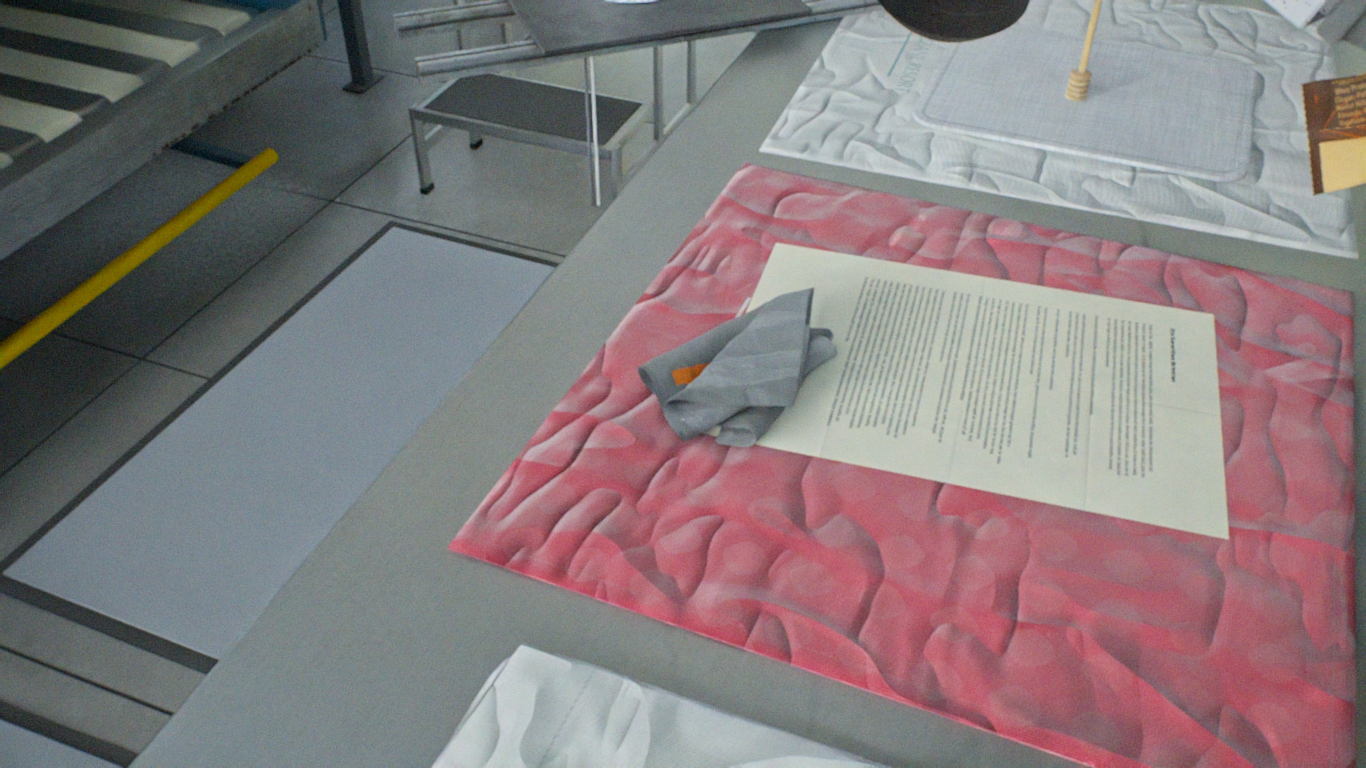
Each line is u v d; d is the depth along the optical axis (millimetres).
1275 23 1319
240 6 2488
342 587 701
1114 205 1026
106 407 2128
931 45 1272
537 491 759
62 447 2048
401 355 2232
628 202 1029
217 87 2238
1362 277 951
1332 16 598
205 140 2868
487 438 800
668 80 3129
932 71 1224
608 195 2689
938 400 830
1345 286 941
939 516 746
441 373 2193
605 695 635
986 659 662
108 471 2000
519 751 607
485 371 854
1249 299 923
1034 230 995
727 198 1031
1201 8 1349
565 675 645
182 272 2445
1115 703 641
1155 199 1034
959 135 1121
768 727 625
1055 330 892
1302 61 1246
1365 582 710
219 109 2257
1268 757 616
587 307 913
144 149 2107
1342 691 647
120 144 2053
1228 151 1093
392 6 3482
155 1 2499
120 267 2172
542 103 2572
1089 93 1180
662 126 2634
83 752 1588
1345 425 812
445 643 671
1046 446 795
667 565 713
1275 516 747
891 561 718
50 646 1729
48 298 2377
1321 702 642
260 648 668
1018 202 1034
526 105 2564
